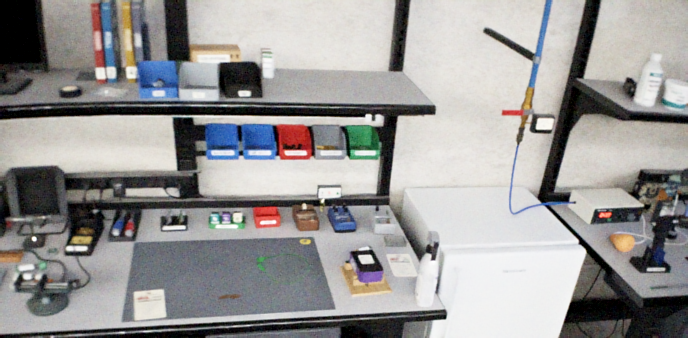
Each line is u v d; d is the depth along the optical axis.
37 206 2.025
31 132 2.155
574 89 2.348
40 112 1.632
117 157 2.277
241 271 1.949
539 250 2.151
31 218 1.938
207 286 1.864
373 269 1.885
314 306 1.822
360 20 2.179
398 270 2.033
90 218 2.067
